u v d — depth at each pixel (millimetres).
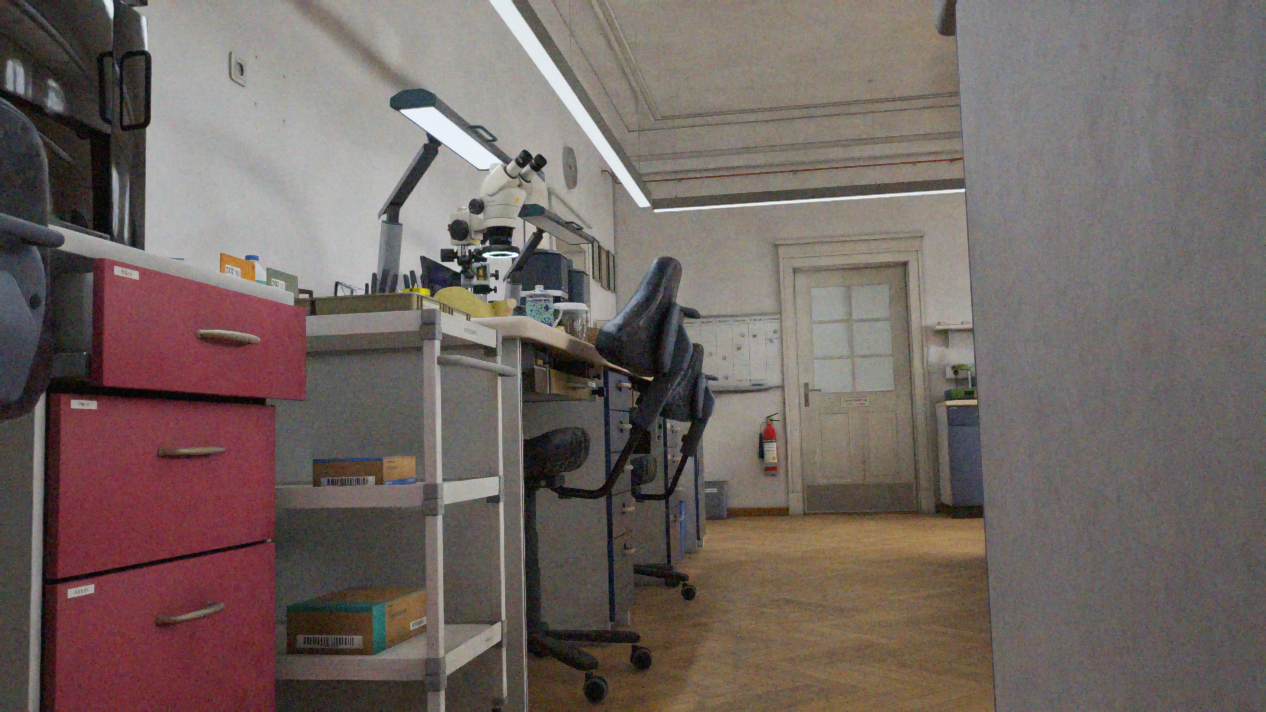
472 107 5253
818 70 7624
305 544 2420
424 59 4595
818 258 8783
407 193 3289
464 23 5183
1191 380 203
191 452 1551
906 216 8704
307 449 2439
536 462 2715
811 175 8867
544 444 2722
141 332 1407
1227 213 183
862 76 7778
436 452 1874
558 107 7179
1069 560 306
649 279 2785
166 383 1457
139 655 1466
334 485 1968
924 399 8543
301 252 3382
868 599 4127
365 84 3948
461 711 2326
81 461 1366
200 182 2826
